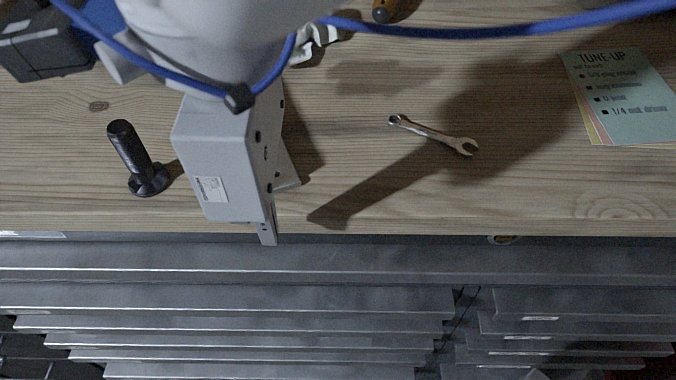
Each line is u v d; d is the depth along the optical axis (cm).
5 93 50.3
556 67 52.4
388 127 46.8
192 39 17.2
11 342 83.8
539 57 53.5
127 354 74.3
